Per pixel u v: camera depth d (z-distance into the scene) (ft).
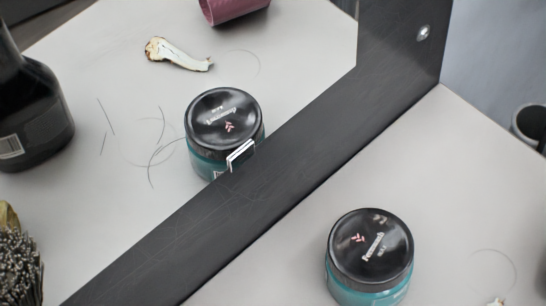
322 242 2.525
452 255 2.486
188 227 2.206
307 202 2.599
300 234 2.542
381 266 2.270
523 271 2.450
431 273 2.458
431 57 2.661
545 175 2.616
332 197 2.605
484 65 3.333
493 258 2.475
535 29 3.510
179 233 2.191
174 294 2.383
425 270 2.464
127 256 2.075
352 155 2.683
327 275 2.380
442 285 2.437
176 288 2.370
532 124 2.903
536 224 2.528
